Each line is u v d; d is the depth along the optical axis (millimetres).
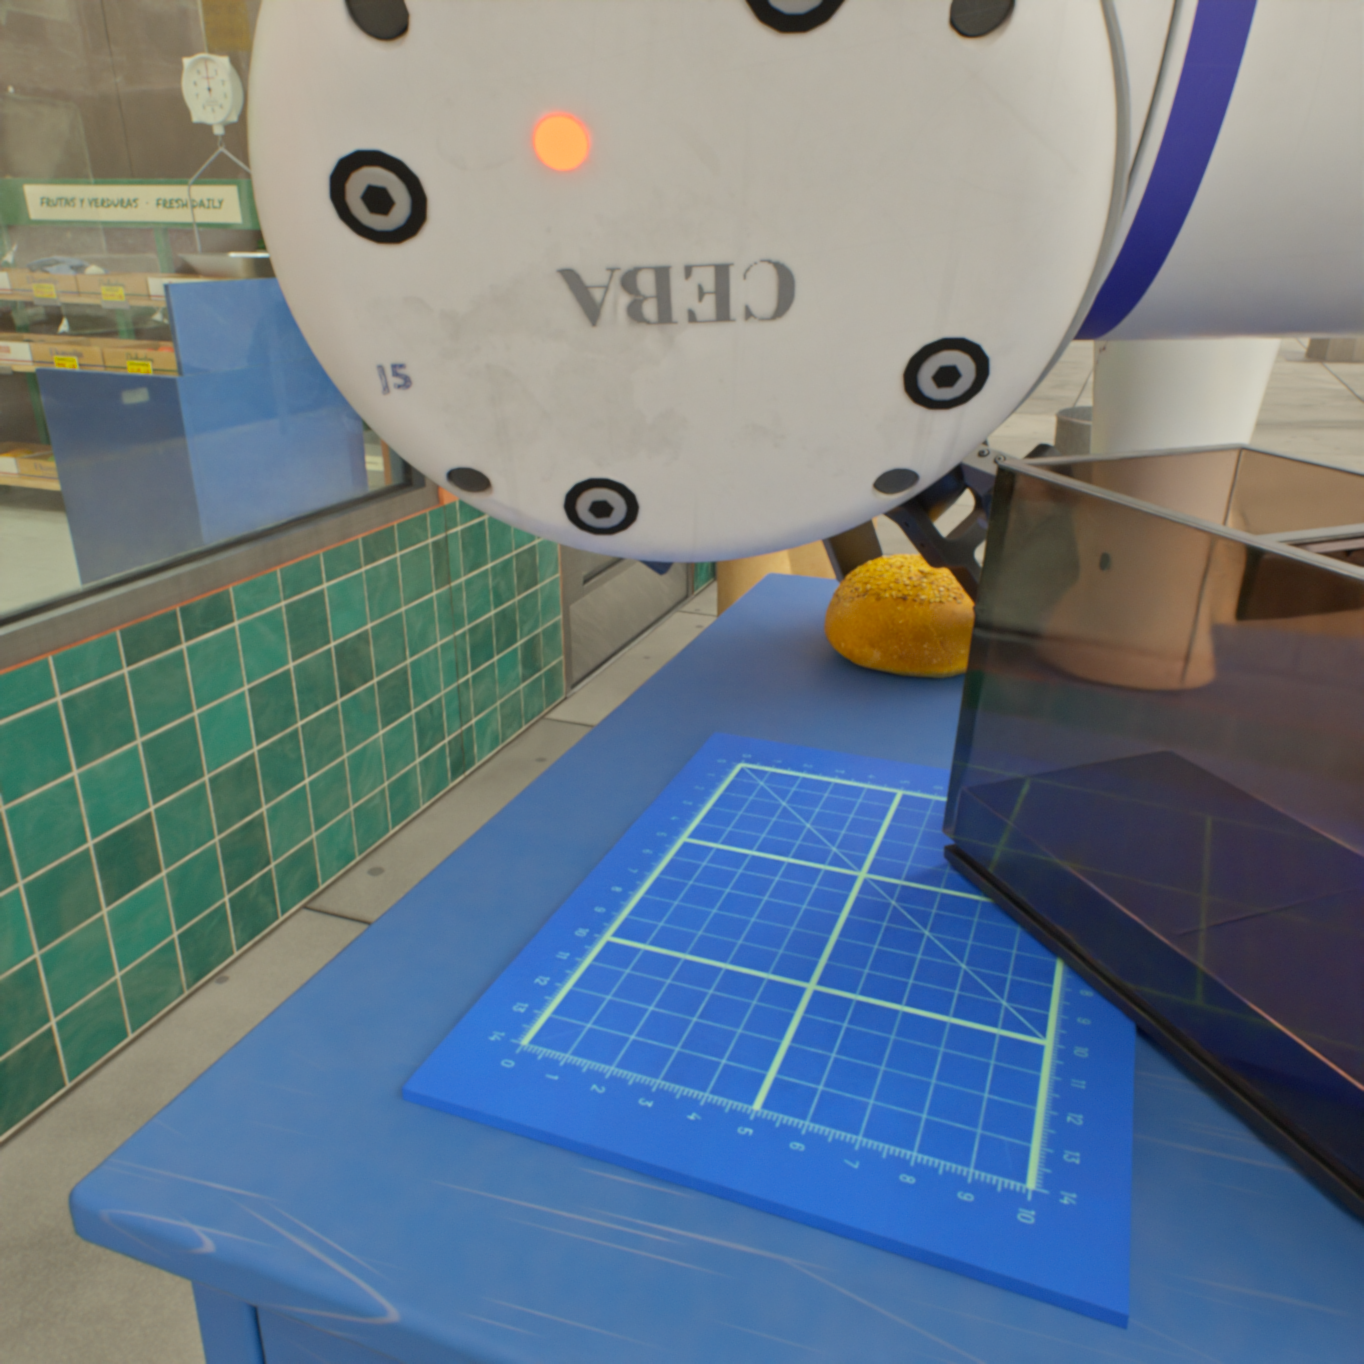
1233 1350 176
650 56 111
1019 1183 201
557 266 127
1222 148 148
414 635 2301
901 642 421
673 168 119
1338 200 153
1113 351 397
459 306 131
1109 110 120
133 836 1692
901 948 266
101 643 1592
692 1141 210
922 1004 247
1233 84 142
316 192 122
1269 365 389
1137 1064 234
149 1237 199
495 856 310
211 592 1778
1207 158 149
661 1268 189
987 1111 217
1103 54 116
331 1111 222
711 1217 198
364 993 256
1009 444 6414
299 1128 218
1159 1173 208
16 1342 1287
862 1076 226
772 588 539
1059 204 122
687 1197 202
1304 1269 190
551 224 124
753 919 277
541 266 127
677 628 3507
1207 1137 216
